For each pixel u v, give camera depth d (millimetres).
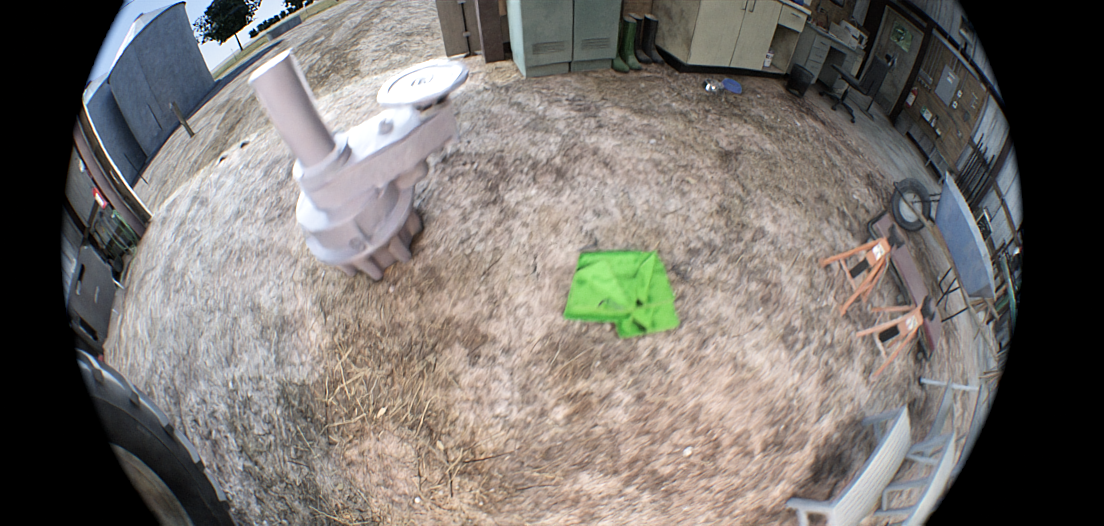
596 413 751
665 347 850
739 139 1455
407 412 747
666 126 1497
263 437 606
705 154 1364
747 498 516
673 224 1117
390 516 537
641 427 716
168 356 659
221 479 396
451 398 782
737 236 1074
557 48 1668
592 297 904
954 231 455
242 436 577
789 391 701
